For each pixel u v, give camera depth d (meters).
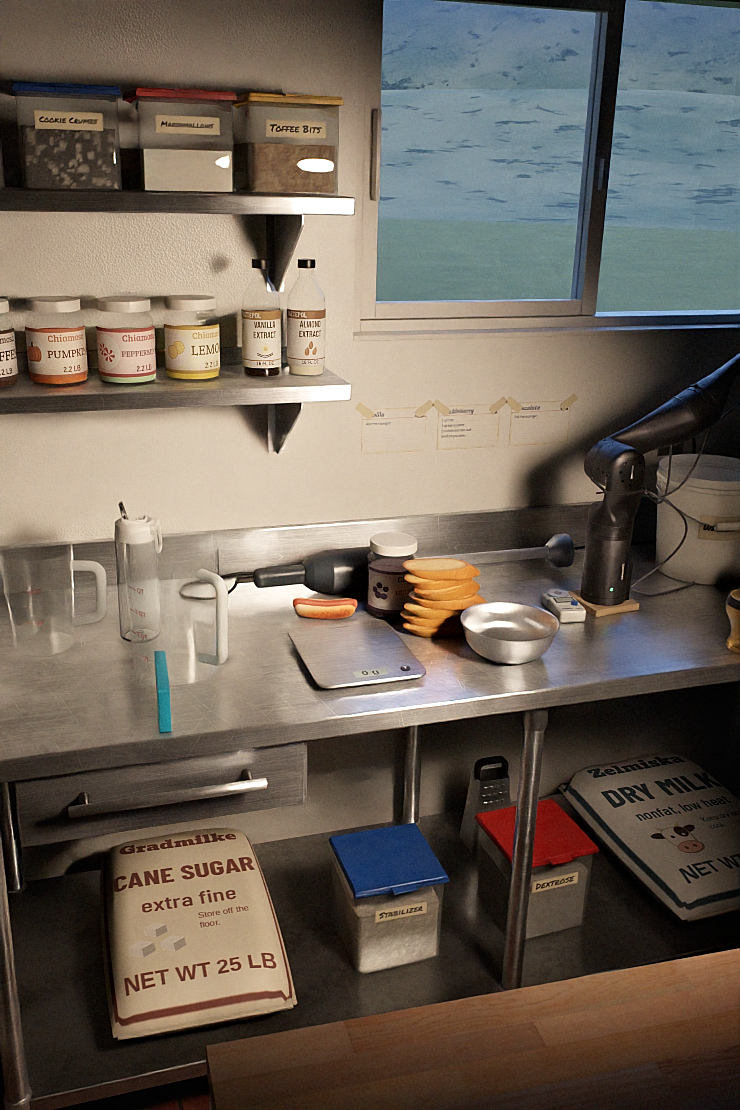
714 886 2.295
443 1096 0.998
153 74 1.979
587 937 2.285
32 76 1.919
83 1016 2.038
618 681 1.898
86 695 1.789
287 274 2.178
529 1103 0.993
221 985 1.984
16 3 1.874
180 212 1.828
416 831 2.281
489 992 2.125
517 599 2.238
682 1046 1.062
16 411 1.855
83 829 1.691
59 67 1.928
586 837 2.275
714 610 2.208
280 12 2.010
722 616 2.179
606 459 2.084
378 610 2.118
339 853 2.201
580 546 2.546
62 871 2.482
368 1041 1.058
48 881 2.417
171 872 2.268
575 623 2.127
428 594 1.991
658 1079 1.023
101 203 1.785
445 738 2.690
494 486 2.491
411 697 1.811
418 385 2.348
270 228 2.134
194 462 2.251
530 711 1.904
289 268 2.175
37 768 1.610
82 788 1.667
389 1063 1.033
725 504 2.259
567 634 2.075
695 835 2.426
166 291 2.116
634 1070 1.032
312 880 2.444
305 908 2.351
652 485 2.626
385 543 2.091
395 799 2.706
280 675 1.877
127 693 1.799
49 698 1.776
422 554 2.463
